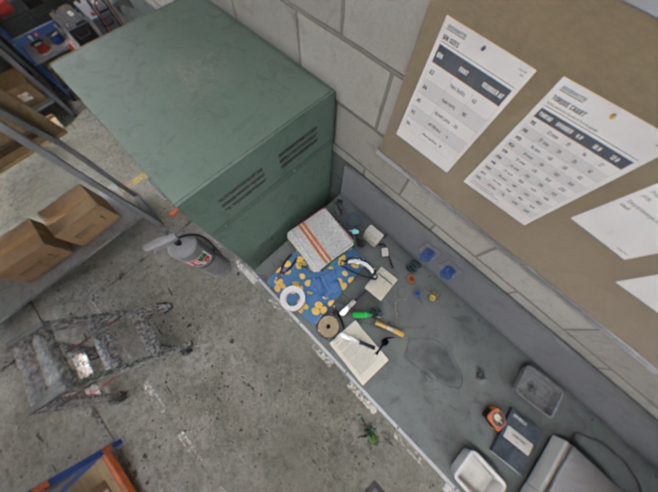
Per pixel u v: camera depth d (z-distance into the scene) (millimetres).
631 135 366
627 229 455
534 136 464
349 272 1141
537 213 567
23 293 1707
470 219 739
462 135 570
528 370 1013
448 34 450
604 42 323
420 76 545
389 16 516
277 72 812
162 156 693
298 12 682
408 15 489
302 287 1114
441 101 550
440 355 1034
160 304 1869
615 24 306
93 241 1844
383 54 588
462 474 896
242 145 710
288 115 750
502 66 425
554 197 514
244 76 803
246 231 1014
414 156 728
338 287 1109
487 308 1011
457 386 996
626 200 425
